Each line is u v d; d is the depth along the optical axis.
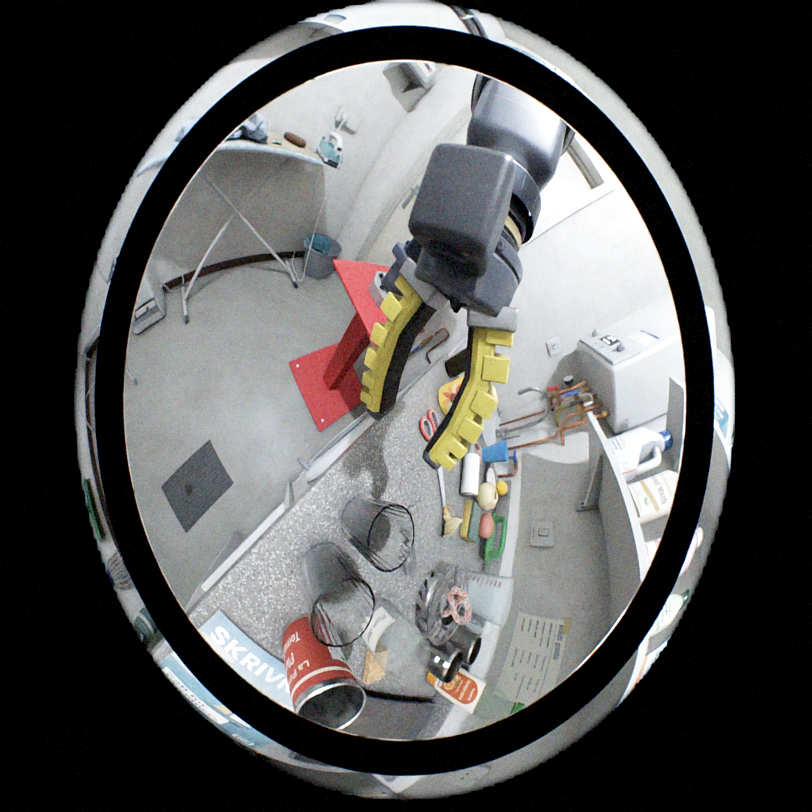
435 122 0.429
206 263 0.486
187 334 0.448
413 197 0.851
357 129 0.454
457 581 0.236
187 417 0.423
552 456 0.553
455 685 0.121
